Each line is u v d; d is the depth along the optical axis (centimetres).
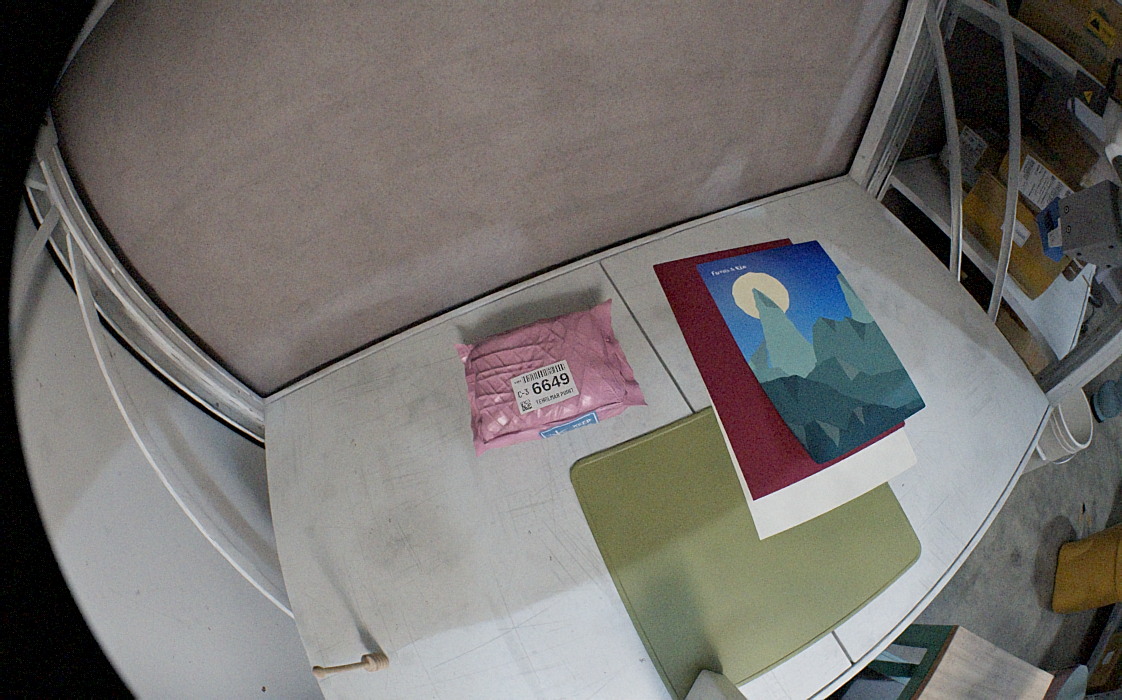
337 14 17.9
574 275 51.1
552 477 36.5
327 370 41.8
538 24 28.1
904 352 45.0
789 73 45.0
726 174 56.1
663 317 47.5
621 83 37.1
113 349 13.9
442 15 23.3
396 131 29.2
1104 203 15.4
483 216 42.1
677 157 49.3
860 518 33.3
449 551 31.4
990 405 39.9
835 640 26.2
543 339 39.8
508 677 24.5
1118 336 24.7
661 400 41.5
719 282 50.6
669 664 26.0
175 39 7.8
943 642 28.7
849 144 64.2
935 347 45.5
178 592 11.5
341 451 36.0
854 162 65.3
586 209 49.1
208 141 17.0
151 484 15.2
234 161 20.3
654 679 25.2
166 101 10.8
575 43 31.3
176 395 25.1
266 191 24.6
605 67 34.8
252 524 31.5
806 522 33.5
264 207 25.5
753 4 34.4
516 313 47.5
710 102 44.2
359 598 26.8
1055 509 79.6
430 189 35.9
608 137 42.1
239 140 19.4
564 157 41.5
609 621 28.6
